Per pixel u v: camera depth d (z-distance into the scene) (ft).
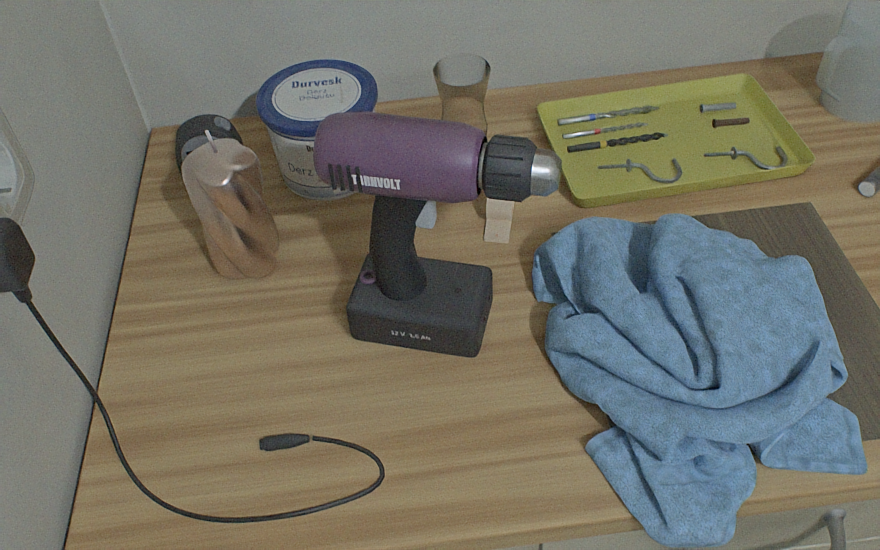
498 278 2.581
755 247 2.450
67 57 2.542
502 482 2.097
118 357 2.451
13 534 1.873
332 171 1.978
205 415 2.290
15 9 2.211
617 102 3.121
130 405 2.328
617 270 2.251
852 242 2.599
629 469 2.069
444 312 2.290
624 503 2.022
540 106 3.079
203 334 2.493
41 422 2.078
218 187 2.333
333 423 2.248
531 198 2.827
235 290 2.611
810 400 2.019
